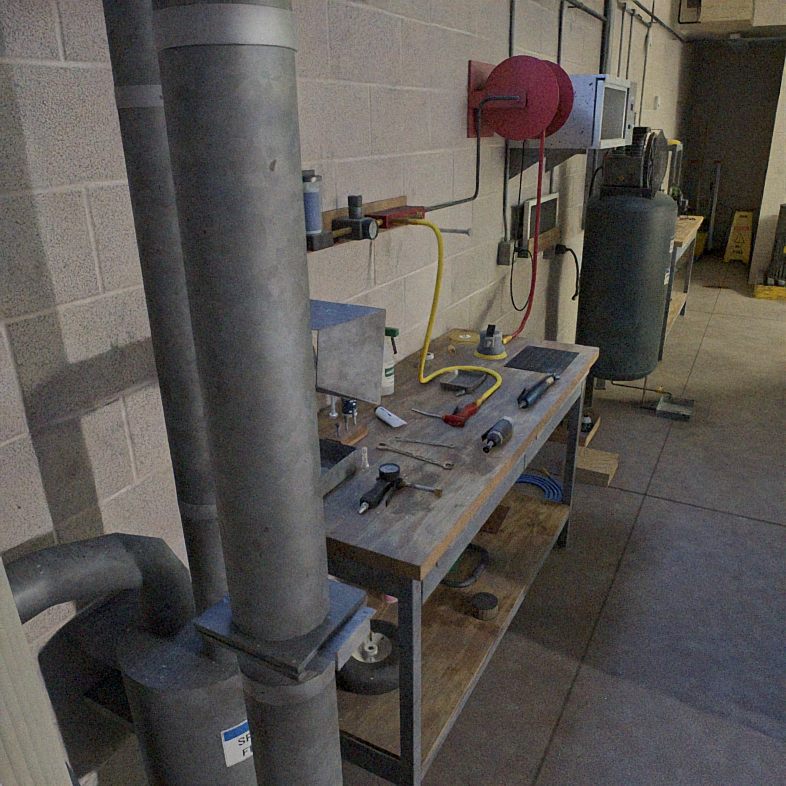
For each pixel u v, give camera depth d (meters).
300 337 0.548
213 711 1.128
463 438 1.790
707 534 2.858
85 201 1.188
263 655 0.624
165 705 1.114
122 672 1.154
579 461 3.344
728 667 2.150
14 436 1.143
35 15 1.041
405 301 2.358
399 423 1.851
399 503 1.488
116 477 1.355
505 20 2.722
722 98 8.610
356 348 1.221
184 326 0.923
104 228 1.230
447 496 1.513
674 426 3.881
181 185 0.493
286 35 0.468
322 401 1.992
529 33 2.990
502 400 2.029
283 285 0.521
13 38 1.018
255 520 0.587
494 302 3.172
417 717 1.512
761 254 7.107
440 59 2.279
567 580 2.592
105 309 1.263
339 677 1.796
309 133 1.718
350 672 1.786
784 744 1.868
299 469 0.585
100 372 1.277
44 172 1.106
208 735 1.144
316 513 0.619
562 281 4.223
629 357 3.872
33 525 1.202
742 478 3.300
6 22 1.003
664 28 6.007
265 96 0.467
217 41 0.441
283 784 0.717
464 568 2.324
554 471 3.407
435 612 2.116
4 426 1.121
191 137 0.471
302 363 0.557
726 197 8.987
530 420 1.890
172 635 1.219
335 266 1.931
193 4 0.433
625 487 3.244
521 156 2.969
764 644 2.241
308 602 0.638
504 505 2.703
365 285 2.098
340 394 1.252
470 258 2.818
